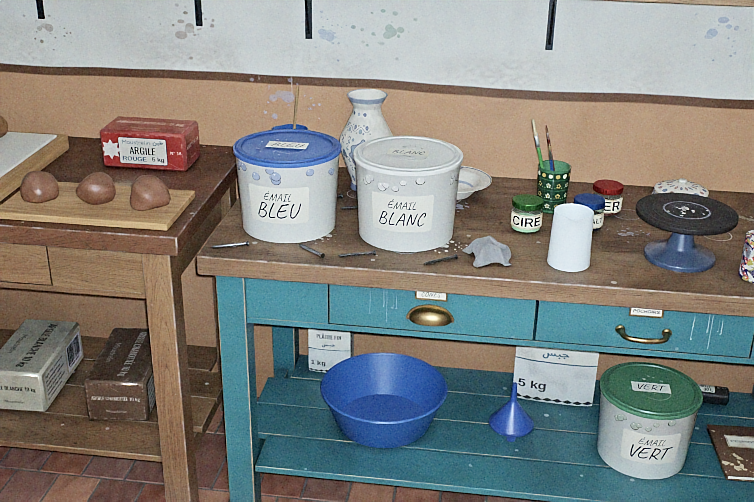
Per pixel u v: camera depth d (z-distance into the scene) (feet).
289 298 6.912
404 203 6.660
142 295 7.075
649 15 7.522
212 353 9.138
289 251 6.826
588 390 8.335
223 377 7.260
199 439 8.187
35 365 8.169
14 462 8.585
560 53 7.742
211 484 8.355
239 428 7.443
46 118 8.615
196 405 8.354
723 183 8.008
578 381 8.294
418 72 7.968
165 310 7.079
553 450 7.848
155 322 7.136
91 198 6.998
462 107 8.042
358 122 7.624
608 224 7.348
